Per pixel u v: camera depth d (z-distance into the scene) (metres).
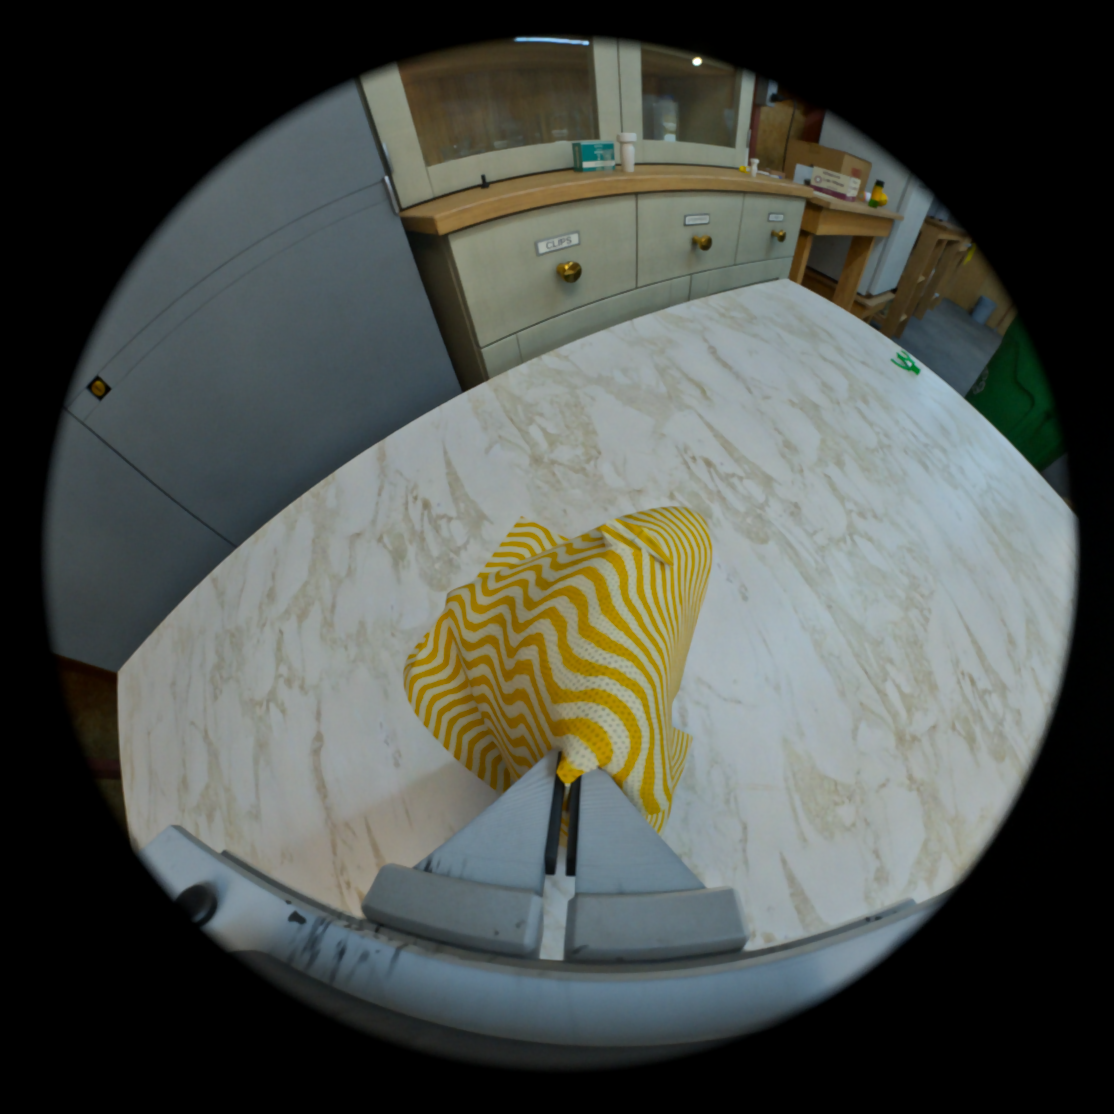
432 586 0.257
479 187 0.387
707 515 0.260
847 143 0.592
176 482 0.311
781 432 0.293
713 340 0.369
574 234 0.388
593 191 0.335
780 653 0.208
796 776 0.170
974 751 0.139
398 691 0.223
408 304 0.380
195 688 0.231
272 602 0.266
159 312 0.179
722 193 0.416
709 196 0.414
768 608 0.223
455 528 0.278
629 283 0.508
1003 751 0.129
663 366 0.348
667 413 0.313
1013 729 0.134
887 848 0.129
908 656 0.188
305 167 0.176
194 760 0.197
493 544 0.267
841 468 0.269
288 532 0.300
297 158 0.164
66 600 0.232
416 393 0.490
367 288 0.331
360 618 0.250
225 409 0.311
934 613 0.197
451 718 0.211
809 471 0.270
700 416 0.309
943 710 0.162
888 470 0.263
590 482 0.284
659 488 0.275
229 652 0.246
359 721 0.214
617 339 0.380
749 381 0.329
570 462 0.296
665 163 0.488
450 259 0.349
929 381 0.328
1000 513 0.222
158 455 0.271
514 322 0.461
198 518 0.367
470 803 0.186
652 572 0.130
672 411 0.314
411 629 0.243
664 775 0.084
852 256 0.883
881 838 0.134
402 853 0.171
